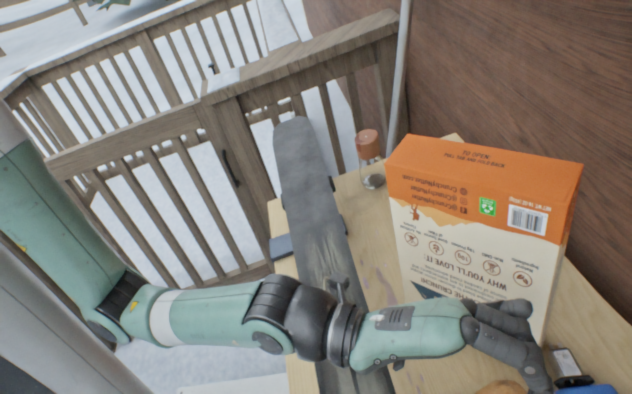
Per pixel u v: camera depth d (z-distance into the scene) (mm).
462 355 598
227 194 2468
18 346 674
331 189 755
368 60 1362
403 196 495
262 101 1384
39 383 1575
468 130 1006
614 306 638
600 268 641
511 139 807
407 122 1501
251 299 462
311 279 611
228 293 497
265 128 2939
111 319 624
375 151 869
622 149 529
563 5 558
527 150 759
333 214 702
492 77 810
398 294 706
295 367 666
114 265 625
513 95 752
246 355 1665
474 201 426
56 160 1415
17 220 506
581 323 577
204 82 1376
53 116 2800
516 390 485
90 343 790
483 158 434
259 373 1617
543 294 442
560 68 598
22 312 661
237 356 1671
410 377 598
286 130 988
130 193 2836
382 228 831
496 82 800
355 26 1322
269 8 1778
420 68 1225
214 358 1687
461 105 1004
